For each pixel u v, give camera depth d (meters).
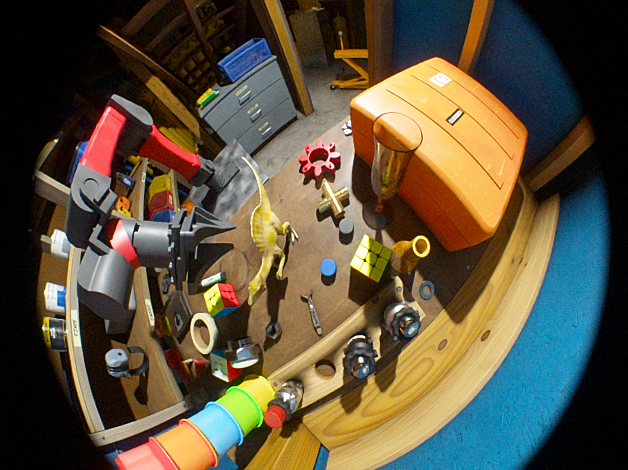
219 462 0.296
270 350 0.324
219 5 0.703
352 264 0.276
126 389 0.284
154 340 0.415
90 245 0.064
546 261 0.139
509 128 0.171
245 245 0.394
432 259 0.296
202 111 0.956
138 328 0.429
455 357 0.235
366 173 0.368
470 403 0.137
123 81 0.973
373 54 0.487
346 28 1.411
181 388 0.610
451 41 0.241
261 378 0.306
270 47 0.991
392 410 0.239
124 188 0.876
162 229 0.152
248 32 0.959
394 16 0.311
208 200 0.541
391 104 0.237
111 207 0.094
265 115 1.344
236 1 0.516
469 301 0.255
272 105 1.303
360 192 0.361
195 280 0.173
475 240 0.190
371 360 0.182
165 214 0.963
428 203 0.255
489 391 0.122
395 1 0.248
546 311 0.098
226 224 0.251
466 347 0.233
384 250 0.269
